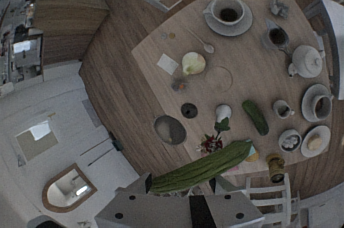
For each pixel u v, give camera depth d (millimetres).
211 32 330
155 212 69
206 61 383
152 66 494
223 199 78
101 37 1552
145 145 2027
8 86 844
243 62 323
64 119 1908
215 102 427
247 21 247
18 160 893
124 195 91
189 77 438
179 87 438
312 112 213
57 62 1607
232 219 51
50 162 1427
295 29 177
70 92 2133
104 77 1868
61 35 1131
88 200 1653
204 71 401
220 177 141
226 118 289
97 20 1325
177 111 525
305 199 781
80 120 2174
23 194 716
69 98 2089
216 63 369
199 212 62
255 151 391
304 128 270
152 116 1661
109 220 54
